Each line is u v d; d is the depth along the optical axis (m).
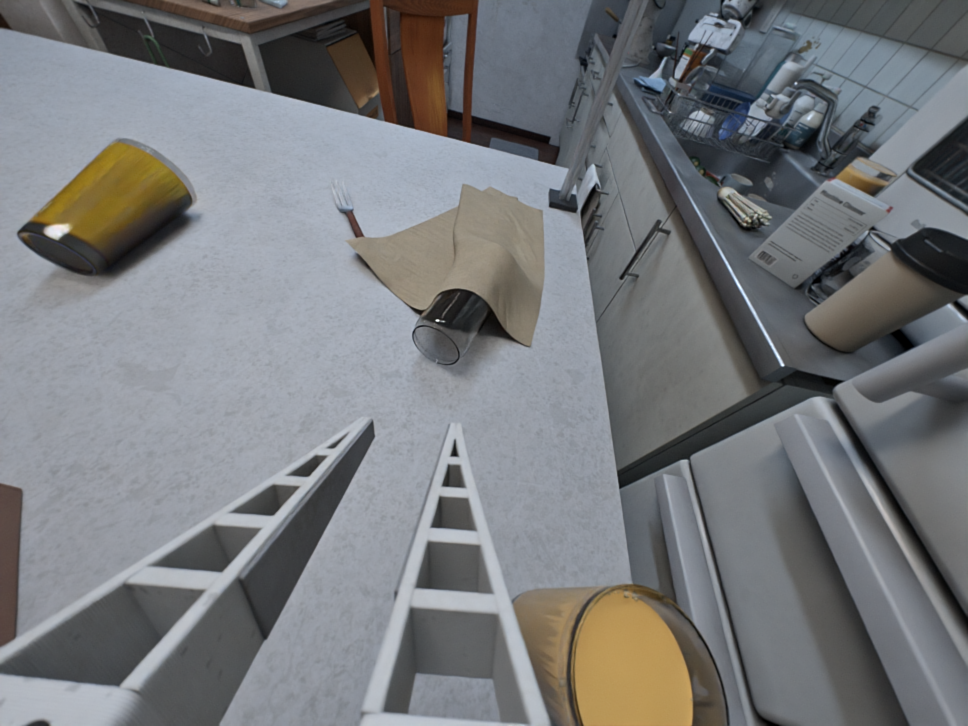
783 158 1.033
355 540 0.257
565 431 0.351
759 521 0.334
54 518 0.229
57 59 0.624
